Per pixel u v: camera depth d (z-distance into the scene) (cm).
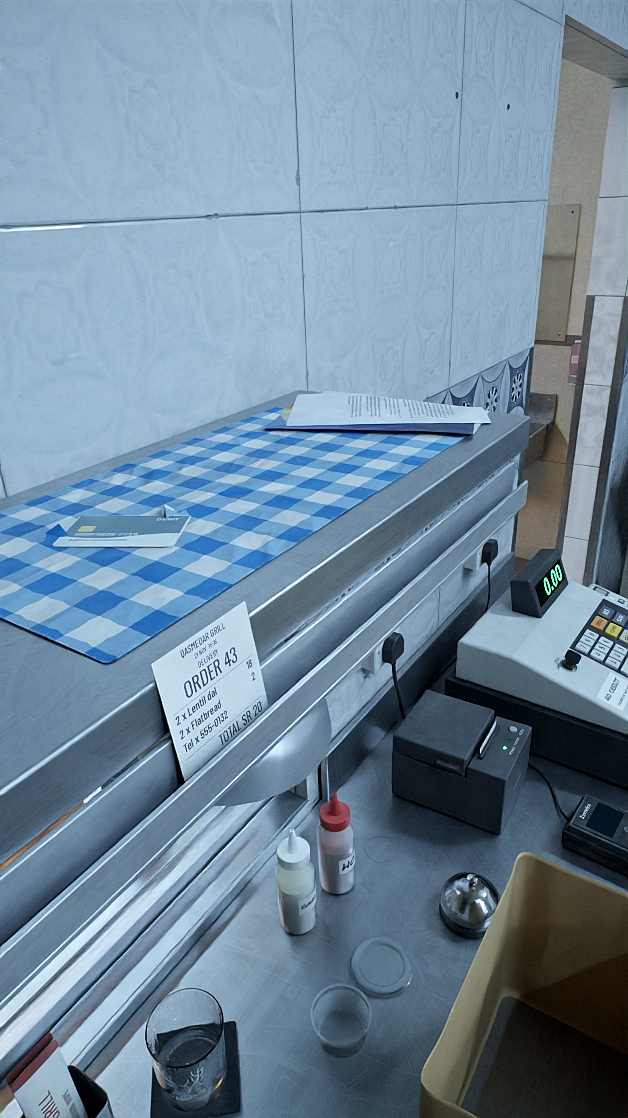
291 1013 89.7
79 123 58.1
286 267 84.1
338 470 61.4
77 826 31.9
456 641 158.5
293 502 55.0
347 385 101.1
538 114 137.0
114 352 66.1
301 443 68.9
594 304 245.5
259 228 78.8
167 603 41.5
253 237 78.3
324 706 62.8
